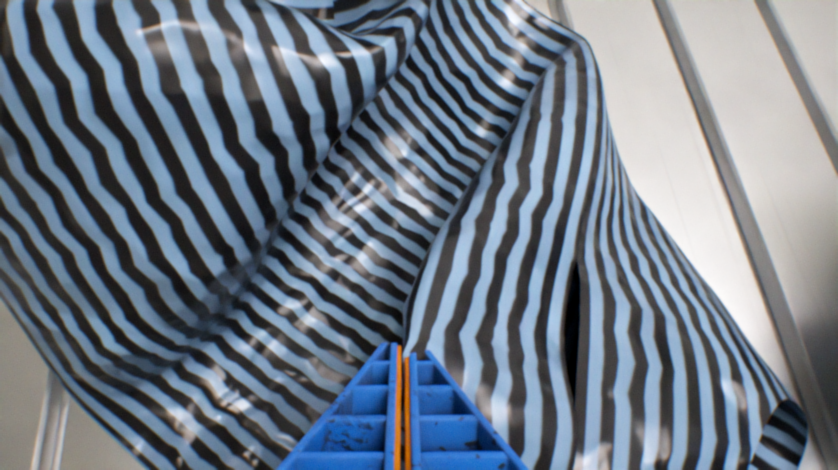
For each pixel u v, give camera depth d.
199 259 0.184
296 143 0.172
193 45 0.153
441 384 0.141
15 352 0.248
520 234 0.185
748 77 0.321
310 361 0.246
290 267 0.256
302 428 0.232
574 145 0.210
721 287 0.266
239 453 0.229
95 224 0.172
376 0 0.206
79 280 0.182
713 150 0.311
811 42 0.334
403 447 0.230
